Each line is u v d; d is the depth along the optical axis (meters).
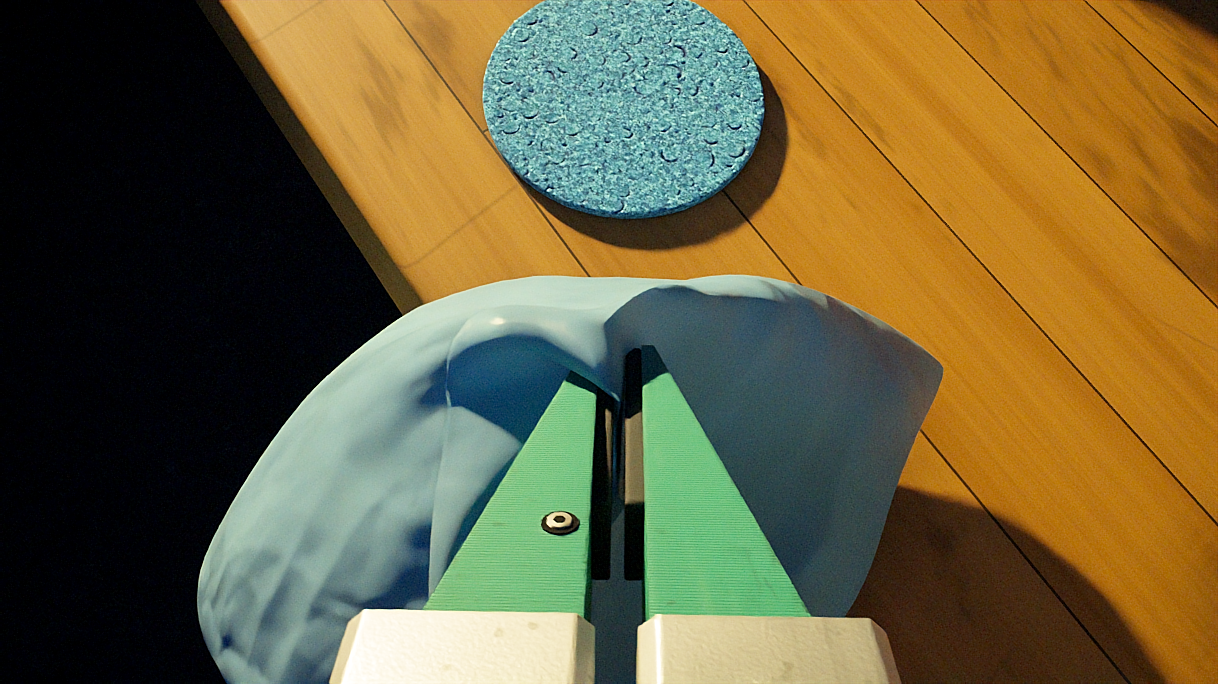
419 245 0.233
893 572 0.209
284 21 0.256
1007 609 0.207
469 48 0.256
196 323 1.148
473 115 0.248
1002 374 0.229
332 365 1.137
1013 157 0.253
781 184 0.246
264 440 1.098
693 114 0.249
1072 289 0.239
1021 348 0.231
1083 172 0.252
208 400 1.112
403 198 0.238
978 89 0.261
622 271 0.233
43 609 1.014
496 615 0.081
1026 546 0.213
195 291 1.164
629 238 0.237
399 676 0.076
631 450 0.112
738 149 0.246
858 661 0.077
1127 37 0.271
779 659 0.078
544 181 0.239
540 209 0.239
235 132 1.253
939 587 0.208
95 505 1.059
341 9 0.259
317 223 1.209
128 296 1.156
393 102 0.248
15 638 1.002
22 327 1.134
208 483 1.075
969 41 0.267
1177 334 0.235
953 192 0.248
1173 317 0.237
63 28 1.301
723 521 0.097
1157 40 0.271
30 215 1.190
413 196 0.238
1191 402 0.228
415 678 0.076
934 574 0.209
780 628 0.080
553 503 0.100
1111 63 0.267
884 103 0.257
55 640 1.003
